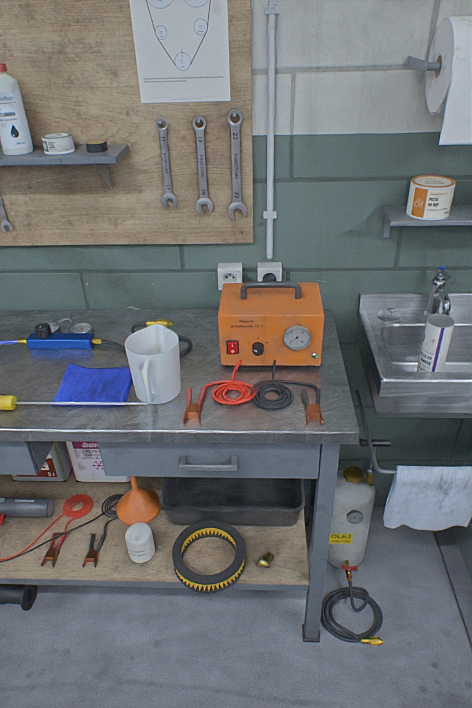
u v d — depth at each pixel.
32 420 1.125
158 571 1.458
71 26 1.142
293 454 1.150
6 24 1.145
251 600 1.695
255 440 1.090
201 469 1.144
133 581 1.457
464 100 1.016
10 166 1.317
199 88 1.199
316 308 1.196
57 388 1.218
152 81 1.195
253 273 1.475
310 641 1.573
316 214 1.371
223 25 1.128
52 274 1.504
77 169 1.314
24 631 1.631
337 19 1.130
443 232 1.384
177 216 1.371
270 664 1.528
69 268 1.490
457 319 1.444
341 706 1.432
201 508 1.519
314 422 1.093
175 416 1.122
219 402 1.158
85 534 1.568
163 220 1.379
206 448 1.152
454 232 1.383
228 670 1.518
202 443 1.144
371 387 1.339
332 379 1.217
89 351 1.347
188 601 1.698
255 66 1.186
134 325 1.422
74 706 1.450
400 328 1.436
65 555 1.510
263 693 1.464
